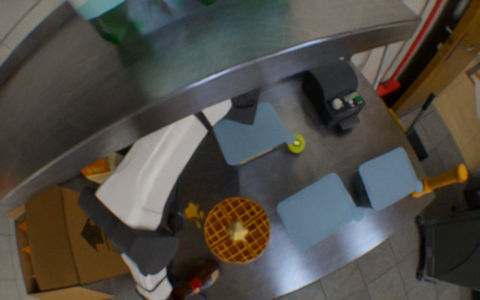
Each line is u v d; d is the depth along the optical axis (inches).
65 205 14.52
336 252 17.61
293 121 23.54
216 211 20.29
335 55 5.39
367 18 4.81
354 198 19.33
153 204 7.41
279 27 4.93
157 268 8.35
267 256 18.57
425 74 29.94
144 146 7.47
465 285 18.43
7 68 8.06
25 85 6.78
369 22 4.74
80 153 4.78
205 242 19.87
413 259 40.34
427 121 54.89
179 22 5.64
